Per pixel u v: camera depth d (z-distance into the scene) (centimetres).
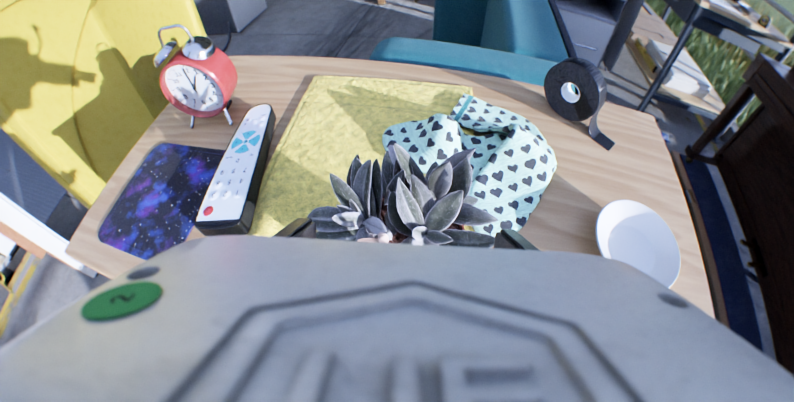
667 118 187.8
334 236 21.3
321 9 268.7
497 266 5.0
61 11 48.7
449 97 42.3
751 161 117.9
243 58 50.8
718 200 139.1
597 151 37.8
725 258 119.5
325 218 21.6
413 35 234.3
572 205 33.2
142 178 35.9
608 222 30.3
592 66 34.6
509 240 11.4
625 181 35.1
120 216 32.6
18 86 56.6
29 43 50.1
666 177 35.6
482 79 45.5
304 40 234.5
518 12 73.1
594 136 39.0
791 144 78.4
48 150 76.2
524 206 32.5
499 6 87.8
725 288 111.1
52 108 66.7
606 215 30.1
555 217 32.4
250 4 251.7
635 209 30.5
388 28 241.5
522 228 31.7
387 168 23.3
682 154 158.1
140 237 31.0
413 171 20.5
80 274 125.7
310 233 12.2
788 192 93.5
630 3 139.8
